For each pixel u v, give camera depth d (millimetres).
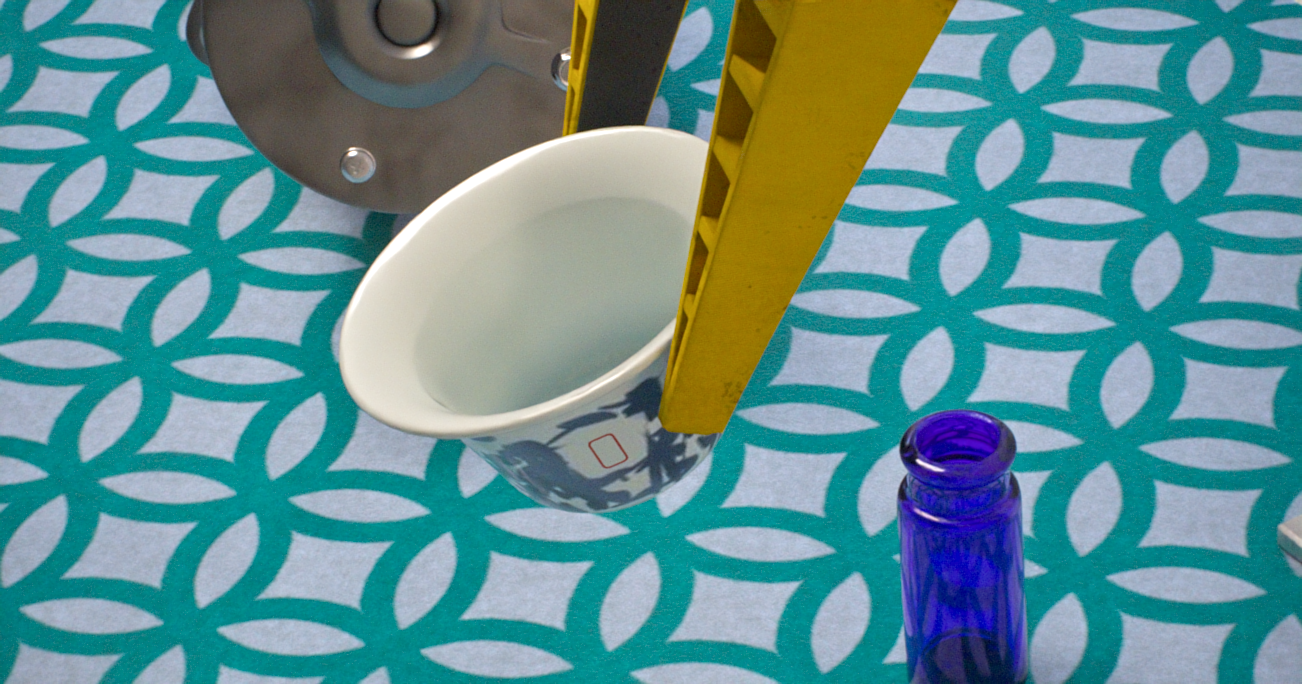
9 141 1417
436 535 1190
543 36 1173
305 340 1288
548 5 1170
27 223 1367
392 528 1195
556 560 1173
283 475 1224
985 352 1247
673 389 662
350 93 1173
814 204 636
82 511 1217
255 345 1288
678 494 1196
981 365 1241
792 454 1209
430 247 727
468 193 732
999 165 1343
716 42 1433
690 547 1173
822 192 634
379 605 1162
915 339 1257
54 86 1449
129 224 1360
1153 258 1285
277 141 1176
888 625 1133
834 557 1163
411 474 1218
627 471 697
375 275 723
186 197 1372
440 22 1167
